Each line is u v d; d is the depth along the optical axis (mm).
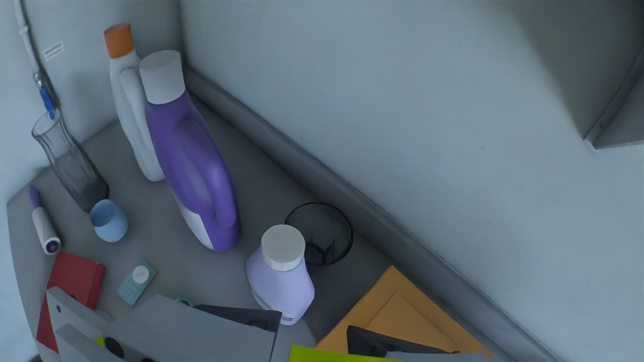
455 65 223
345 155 408
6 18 151
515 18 155
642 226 123
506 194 253
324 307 380
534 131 197
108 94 485
